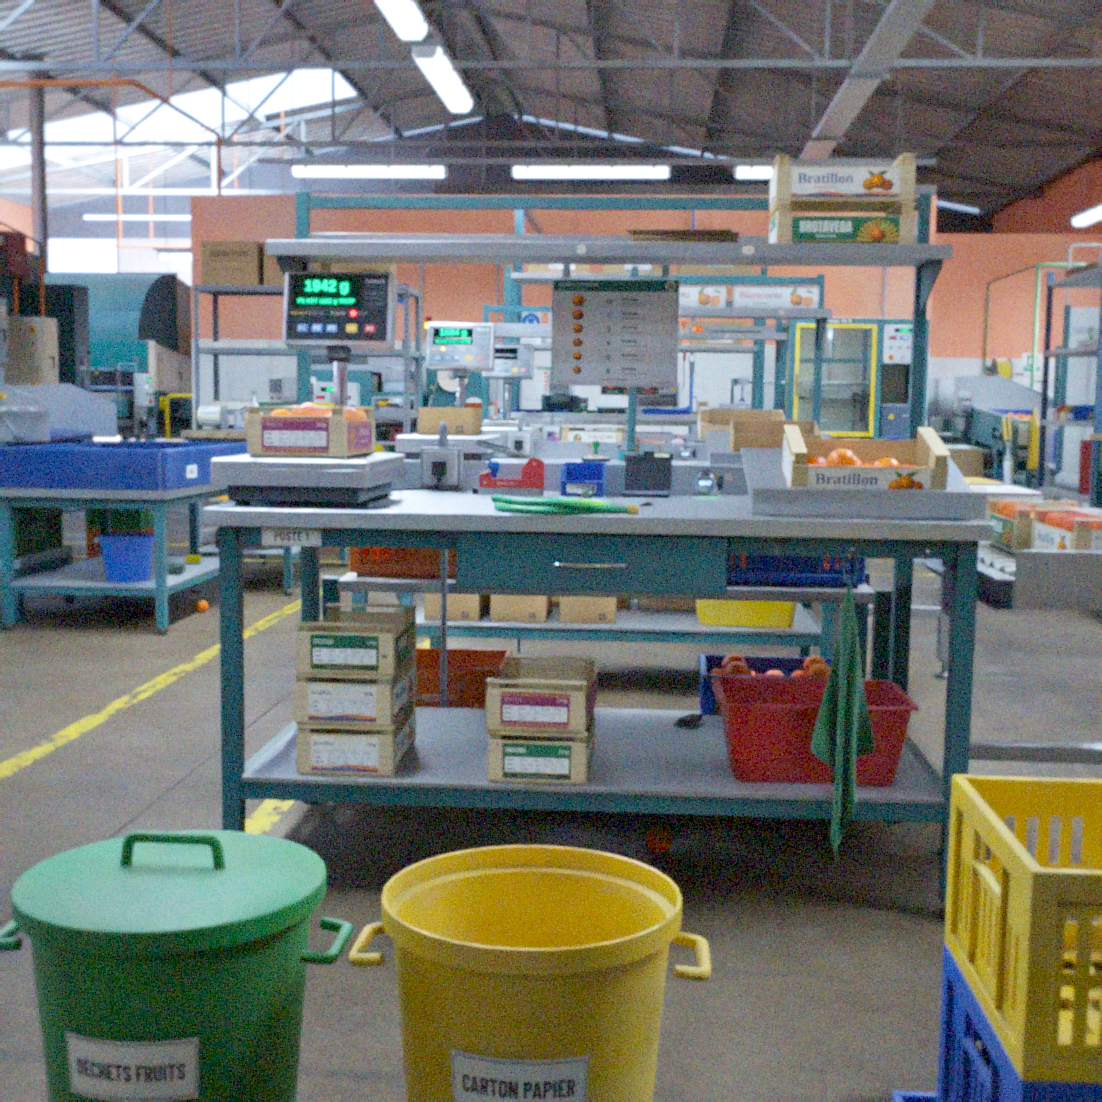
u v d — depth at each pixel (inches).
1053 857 126.20
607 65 557.87
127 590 237.47
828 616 188.70
